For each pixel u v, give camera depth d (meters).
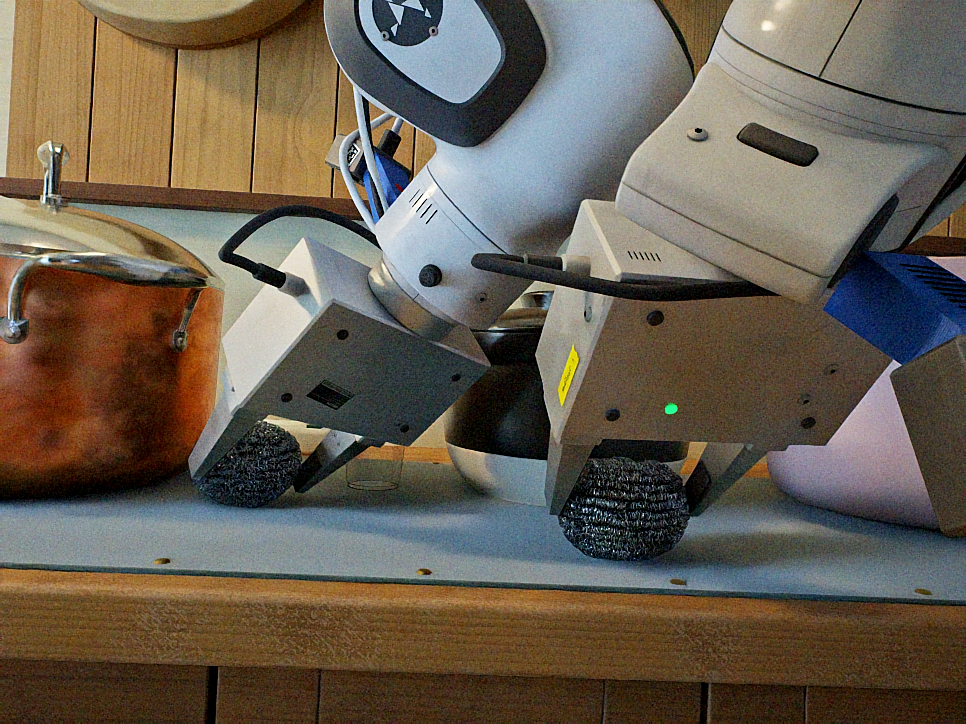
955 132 0.186
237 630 0.290
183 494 0.471
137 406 0.446
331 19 0.306
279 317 0.351
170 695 0.319
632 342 0.248
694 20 0.839
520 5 0.291
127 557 0.323
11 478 0.403
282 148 0.817
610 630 0.297
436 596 0.300
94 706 0.317
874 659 0.302
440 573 0.324
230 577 0.310
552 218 0.330
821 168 0.178
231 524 0.395
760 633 0.300
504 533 0.409
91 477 0.430
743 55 0.199
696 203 0.176
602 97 0.299
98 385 0.425
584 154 0.309
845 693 0.333
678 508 0.348
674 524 0.348
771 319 0.248
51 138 0.806
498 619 0.295
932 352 0.155
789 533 0.450
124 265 0.383
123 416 0.438
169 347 0.465
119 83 0.809
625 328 0.243
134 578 0.302
